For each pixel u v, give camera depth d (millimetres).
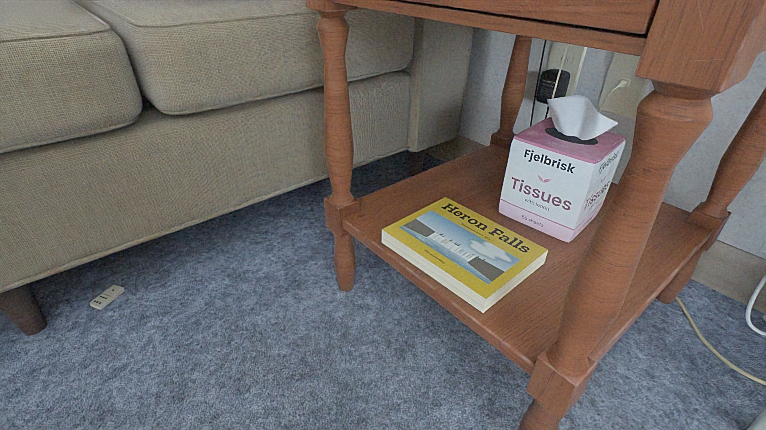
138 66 518
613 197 280
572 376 360
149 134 547
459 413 518
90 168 517
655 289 482
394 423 506
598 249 295
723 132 635
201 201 633
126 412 514
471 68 960
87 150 509
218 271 736
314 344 604
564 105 540
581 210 528
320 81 653
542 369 377
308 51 612
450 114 908
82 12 514
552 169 526
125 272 731
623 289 301
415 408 523
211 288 700
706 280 716
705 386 554
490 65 917
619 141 539
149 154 554
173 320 639
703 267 712
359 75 702
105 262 753
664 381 560
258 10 561
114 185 544
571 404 380
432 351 596
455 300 463
